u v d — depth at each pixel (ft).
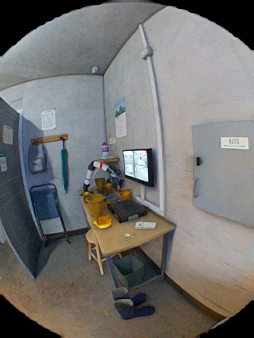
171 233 2.980
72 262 4.284
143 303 2.484
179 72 1.872
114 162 5.864
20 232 3.395
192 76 1.665
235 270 1.284
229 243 1.534
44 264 3.821
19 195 4.170
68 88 5.087
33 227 4.900
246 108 1.056
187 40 1.302
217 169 1.480
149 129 3.184
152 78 2.504
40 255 4.315
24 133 4.551
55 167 5.526
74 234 6.280
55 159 5.475
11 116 3.373
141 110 3.327
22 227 3.710
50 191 5.418
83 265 4.189
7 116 3.018
